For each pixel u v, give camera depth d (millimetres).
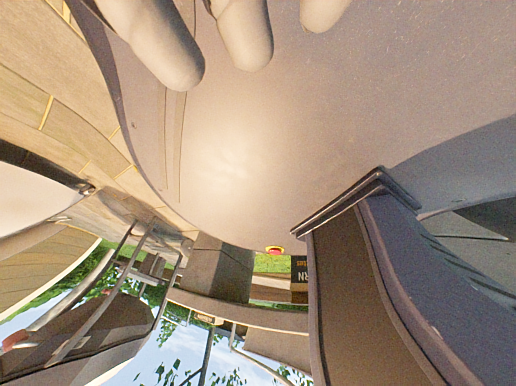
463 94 83
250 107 115
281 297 2186
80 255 2158
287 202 203
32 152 608
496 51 73
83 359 488
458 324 71
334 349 105
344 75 83
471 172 120
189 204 247
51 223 710
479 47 72
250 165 163
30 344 496
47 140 521
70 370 479
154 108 122
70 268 2053
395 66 75
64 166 663
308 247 210
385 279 95
